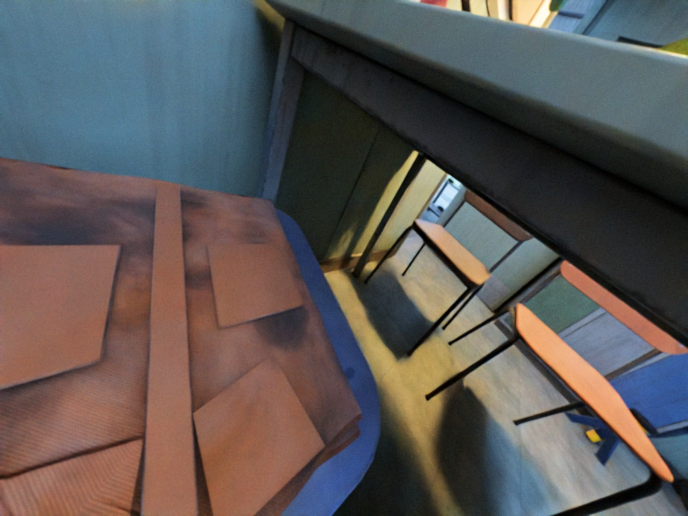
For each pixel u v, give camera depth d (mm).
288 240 352
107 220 194
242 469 123
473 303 1811
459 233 2005
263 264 251
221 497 112
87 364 125
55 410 110
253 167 491
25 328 121
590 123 88
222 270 216
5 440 98
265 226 311
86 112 292
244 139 441
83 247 166
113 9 257
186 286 190
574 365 663
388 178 894
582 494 892
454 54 124
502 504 679
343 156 651
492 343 1458
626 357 1223
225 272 216
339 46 246
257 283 227
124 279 168
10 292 128
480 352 1287
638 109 79
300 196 641
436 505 580
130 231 200
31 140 278
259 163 494
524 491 756
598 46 85
